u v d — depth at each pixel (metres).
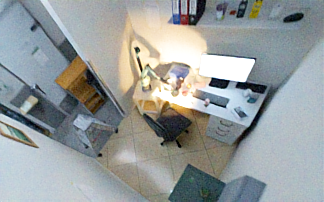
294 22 1.105
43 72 2.926
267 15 1.210
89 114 3.620
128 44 2.316
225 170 2.080
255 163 1.023
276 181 0.632
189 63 2.186
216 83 1.980
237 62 1.606
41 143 1.450
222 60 1.674
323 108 0.590
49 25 2.748
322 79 0.738
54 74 3.102
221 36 1.629
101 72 2.150
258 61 1.627
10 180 0.574
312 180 0.440
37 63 2.781
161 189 2.382
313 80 0.839
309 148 0.537
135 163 2.709
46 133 3.738
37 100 2.878
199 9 1.365
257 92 1.756
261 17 1.222
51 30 2.806
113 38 2.054
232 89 1.884
